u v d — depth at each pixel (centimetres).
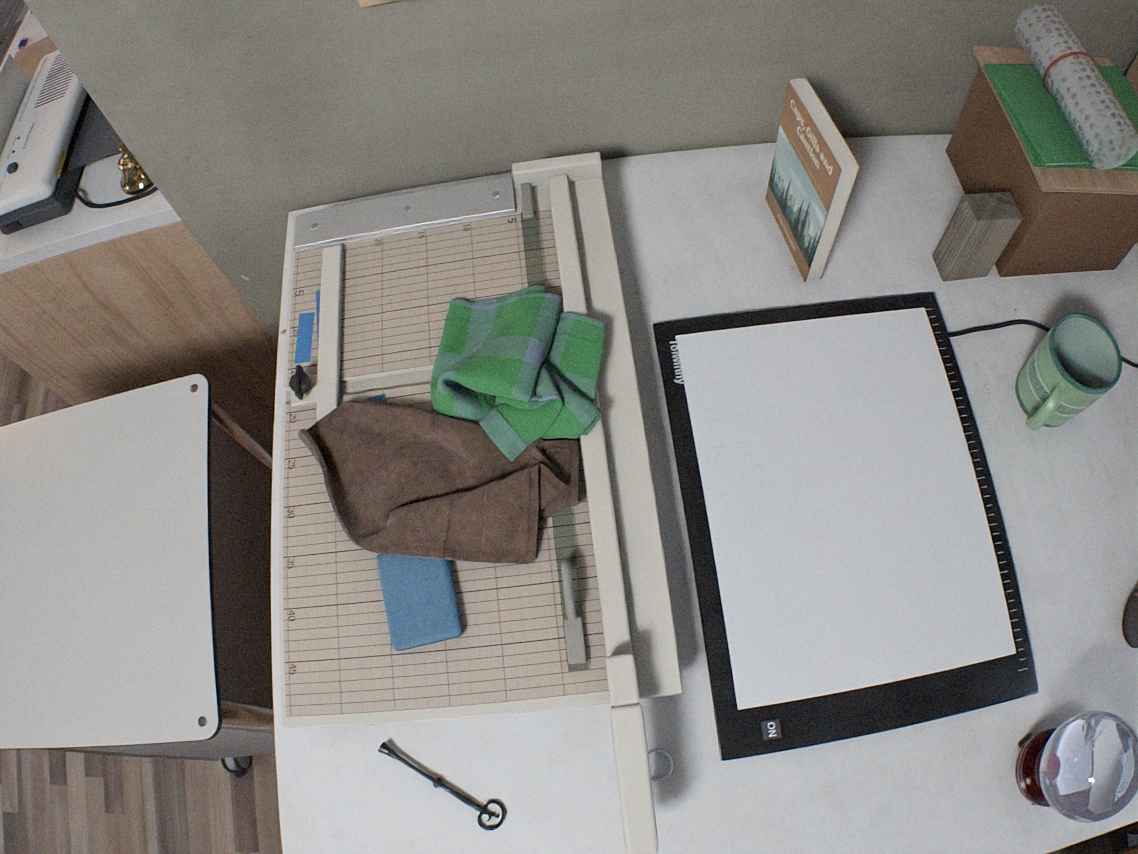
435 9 71.7
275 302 116.6
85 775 158.0
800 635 71.2
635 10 74.3
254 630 94.2
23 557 85.2
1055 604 70.0
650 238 89.9
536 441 73.3
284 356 87.6
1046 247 78.3
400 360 79.6
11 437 91.9
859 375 80.3
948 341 80.9
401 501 72.9
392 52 76.2
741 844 65.5
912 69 82.8
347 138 87.2
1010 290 83.5
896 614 70.9
